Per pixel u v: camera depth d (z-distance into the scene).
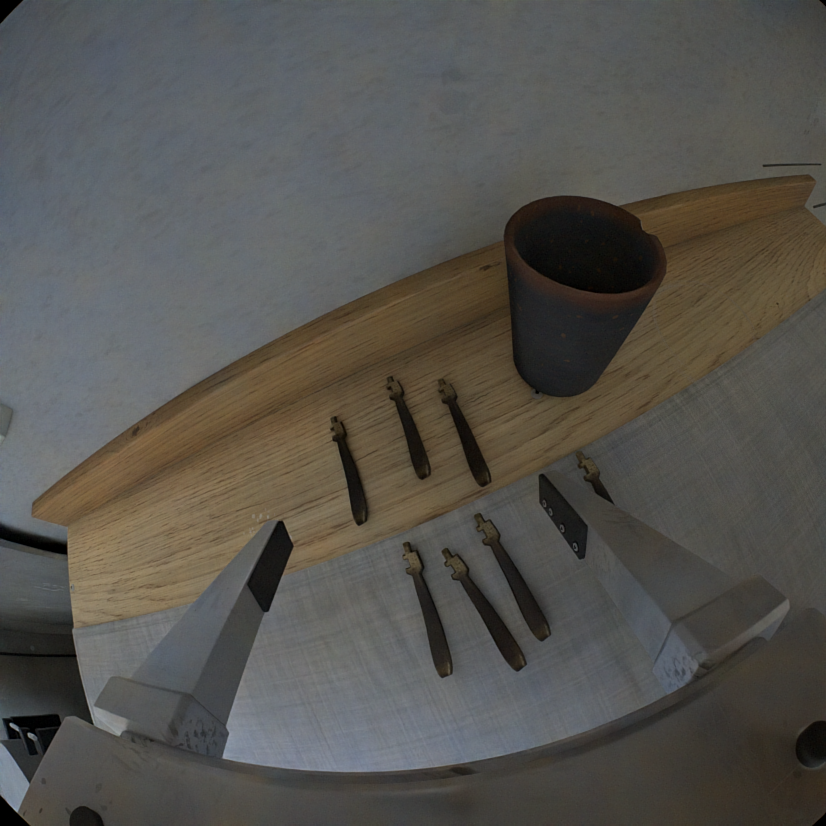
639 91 0.125
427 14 0.080
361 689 0.153
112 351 0.154
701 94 0.124
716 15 0.065
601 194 0.195
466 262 0.204
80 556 0.226
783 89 0.104
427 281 0.202
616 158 0.170
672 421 0.182
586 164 0.170
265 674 0.163
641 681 0.126
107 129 0.069
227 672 0.057
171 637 0.057
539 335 0.153
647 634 0.052
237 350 0.202
